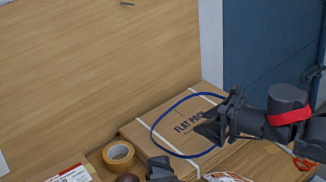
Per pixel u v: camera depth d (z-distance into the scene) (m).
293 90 0.678
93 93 1.245
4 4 0.942
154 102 1.467
